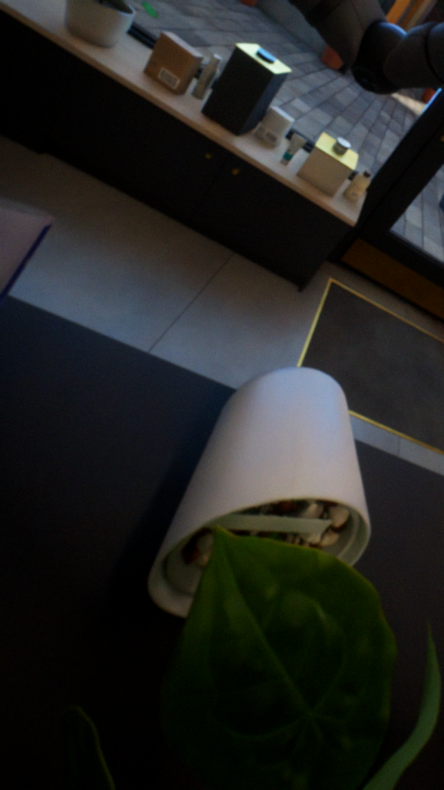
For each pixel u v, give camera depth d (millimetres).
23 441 246
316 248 1524
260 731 140
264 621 142
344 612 151
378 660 152
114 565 232
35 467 241
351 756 146
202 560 232
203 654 134
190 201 1406
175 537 203
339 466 247
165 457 287
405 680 279
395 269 1963
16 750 173
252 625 140
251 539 145
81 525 235
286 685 144
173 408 315
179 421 310
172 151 1324
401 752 192
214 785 135
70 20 1173
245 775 138
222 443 248
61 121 1259
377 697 151
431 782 249
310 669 146
